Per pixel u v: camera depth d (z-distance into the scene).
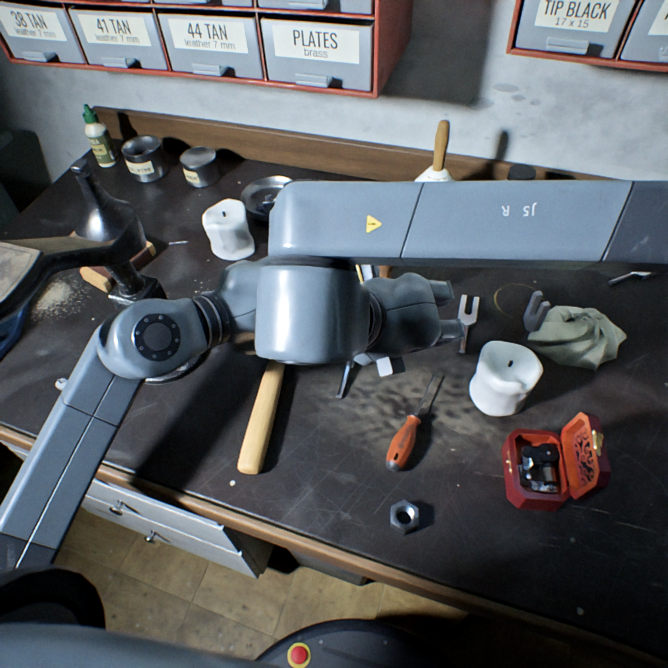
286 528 0.555
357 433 0.619
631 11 0.505
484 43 0.722
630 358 0.667
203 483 0.590
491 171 0.855
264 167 0.996
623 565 0.507
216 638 1.245
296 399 0.655
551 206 0.315
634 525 0.531
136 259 0.813
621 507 0.545
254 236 0.866
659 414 0.612
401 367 0.487
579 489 0.508
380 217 0.341
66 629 0.100
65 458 0.492
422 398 0.630
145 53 0.702
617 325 0.703
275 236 0.365
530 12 0.534
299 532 0.551
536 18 0.536
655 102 0.700
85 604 0.206
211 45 0.660
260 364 0.694
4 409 0.669
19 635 0.098
